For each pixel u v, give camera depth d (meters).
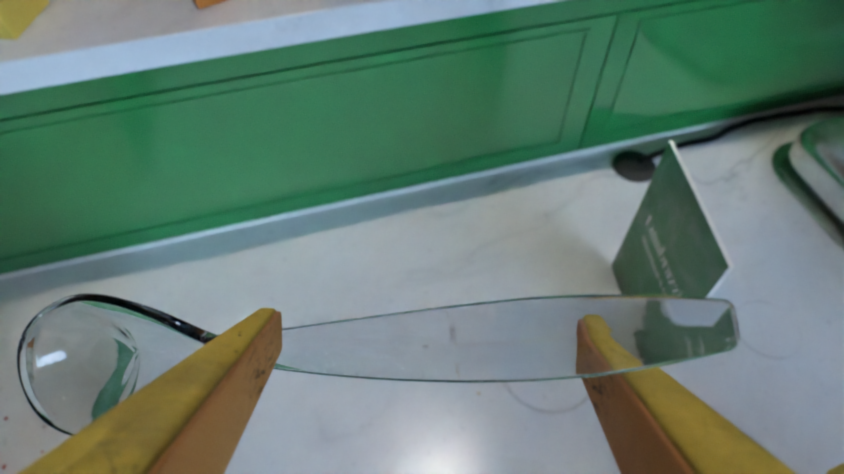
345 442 0.400
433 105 0.471
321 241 0.506
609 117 0.542
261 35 0.371
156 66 0.367
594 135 0.558
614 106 0.532
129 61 0.359
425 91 0.458
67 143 0.403
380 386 0.425
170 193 0.465
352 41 0.404
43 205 0.439
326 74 0.419
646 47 0.487
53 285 0.479
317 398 0.420
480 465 0.391
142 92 0.389
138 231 0.486
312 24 0.375
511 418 0.411
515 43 0.444
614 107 0.533
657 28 0.474
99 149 0.415
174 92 0.396
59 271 0.487
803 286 0.477
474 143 0.520
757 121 0.595
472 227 0.516
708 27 0.489
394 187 0.536
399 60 0.428
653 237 0.406
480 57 0.447
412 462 0.392
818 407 0.414
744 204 0.531
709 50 0.511
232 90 0.408
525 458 0.394
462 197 0.537
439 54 0.433
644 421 0.086
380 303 0.468
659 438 0.081
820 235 0.509
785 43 0.532
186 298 0.471
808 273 0.485
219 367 0.095
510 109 0.499
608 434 0.102
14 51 0.344
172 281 0.481
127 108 0.396
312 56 0.405
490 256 0.496
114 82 0.378
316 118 0.448
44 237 0.464
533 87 0.487
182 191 0.467
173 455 0.072
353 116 0.457
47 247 0.473
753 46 0.523
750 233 0.511
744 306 0.466
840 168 0.500
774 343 0.446
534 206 0.530
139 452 0.070
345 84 0.431
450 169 0.538
